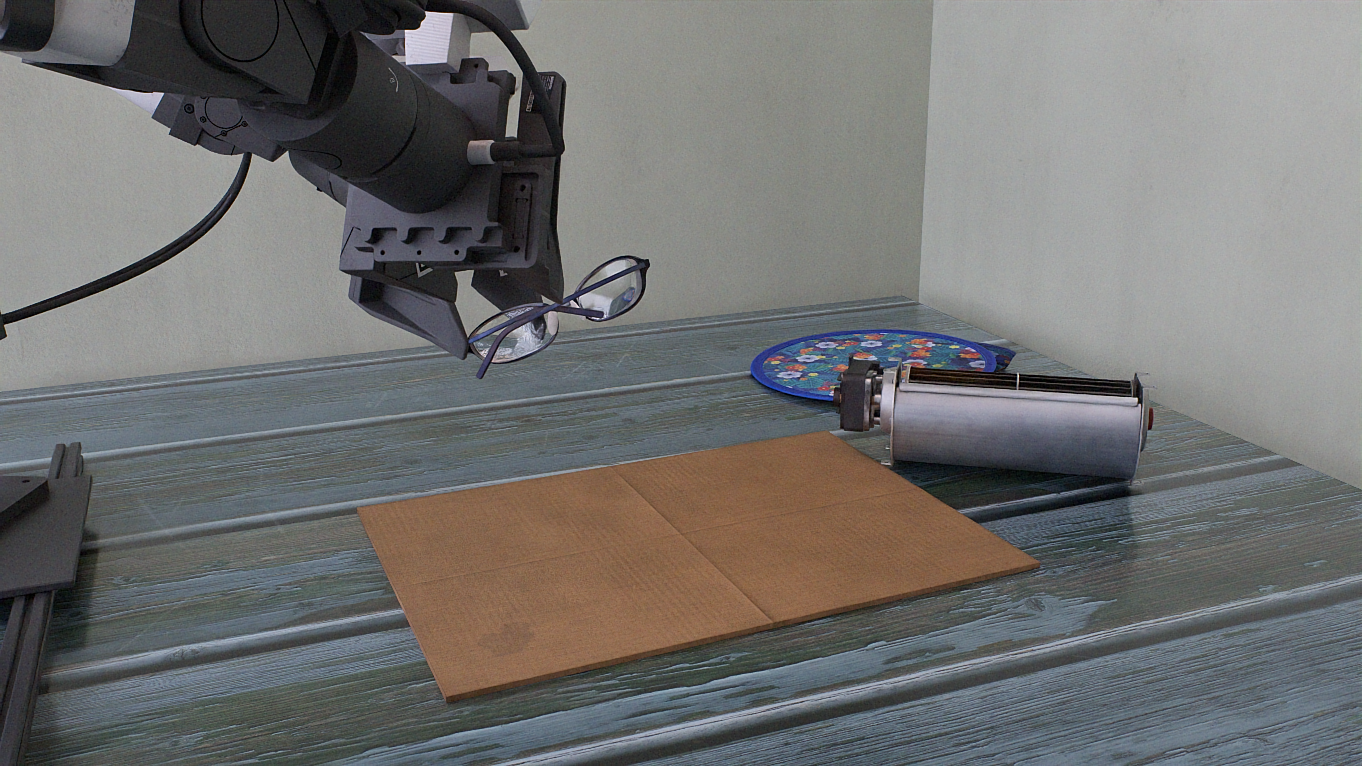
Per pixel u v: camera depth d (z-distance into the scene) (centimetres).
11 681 71.0
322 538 93.0
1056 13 139.4
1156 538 91.7
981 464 101.5
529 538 91.7
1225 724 68.8
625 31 147.3
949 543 90.2
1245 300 119.1
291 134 49.6
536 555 88.9
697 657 76.1
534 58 144.3
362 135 51.0
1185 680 73.1
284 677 74.3
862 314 154.1
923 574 85.5
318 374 132.4
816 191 162.5
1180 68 123.3
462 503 98.0
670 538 91.4
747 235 160.6
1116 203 134.0
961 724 69.0
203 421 118.3
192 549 91.4
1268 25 112.9
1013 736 67.8
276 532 94.1
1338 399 110.7
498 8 59.4
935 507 96.4
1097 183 136.4
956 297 164.4
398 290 75.2
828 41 157.3
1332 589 83.8
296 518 96.5
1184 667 74.5
